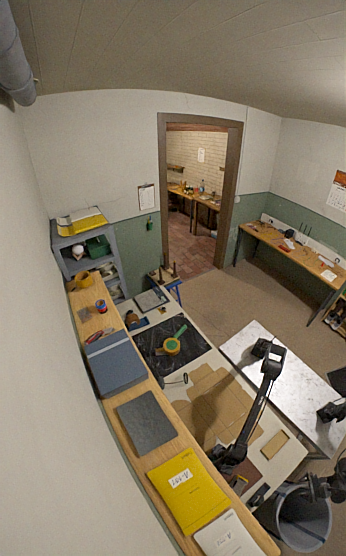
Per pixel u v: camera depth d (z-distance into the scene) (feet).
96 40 1.176
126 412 2.006
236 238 9.340
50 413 0.831
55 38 0.982
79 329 2.938
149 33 1.173
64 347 1.798
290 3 0.627
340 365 5.838
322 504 1.912
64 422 0.925
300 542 1.572
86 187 4.404
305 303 8.319
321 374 5.686
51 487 0.457
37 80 1.780
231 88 3.245
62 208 4.350
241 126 5.587
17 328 0.936
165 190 5.753
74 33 0.982
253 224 8.837
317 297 8.279
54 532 0.315
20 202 1.820
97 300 3.184
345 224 5.997
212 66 2.073
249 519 1.132
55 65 1.511
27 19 0.662
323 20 0.691
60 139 3.340
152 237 6.591
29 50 1.038
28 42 0.918
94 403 1.809
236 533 1.016
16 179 1.793
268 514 2.084
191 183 13.460
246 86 2.932
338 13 0.586
